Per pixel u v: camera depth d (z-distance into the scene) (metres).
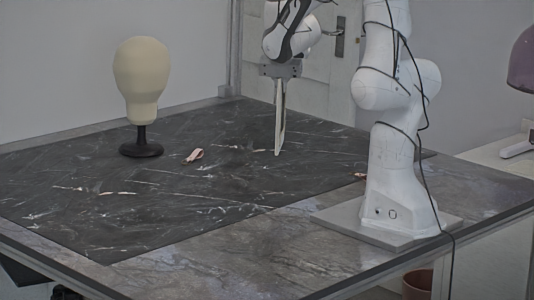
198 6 3.823
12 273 3.314
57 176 3.113
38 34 3.375
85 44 3.511
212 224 2.818
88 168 3.187
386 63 2.693
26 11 3.325
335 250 2.693
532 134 3.778
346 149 3.449
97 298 2.504
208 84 3.942
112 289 2.442
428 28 4.210
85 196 2.972
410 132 2.763
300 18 2.996
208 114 3.755
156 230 2.766
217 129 3.596
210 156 3.332
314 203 2.992
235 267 2.575
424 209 2.760
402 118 2.777
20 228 2.747
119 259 2.590
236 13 3.905
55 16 3.405
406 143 2.765
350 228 2.782
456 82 4.168
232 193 3.038
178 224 2.809
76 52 3.493
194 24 3.828
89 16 3.498
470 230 2.888
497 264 3.607
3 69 3.313
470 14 4.071
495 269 3.616
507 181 3.225
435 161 3.374
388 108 2.727
